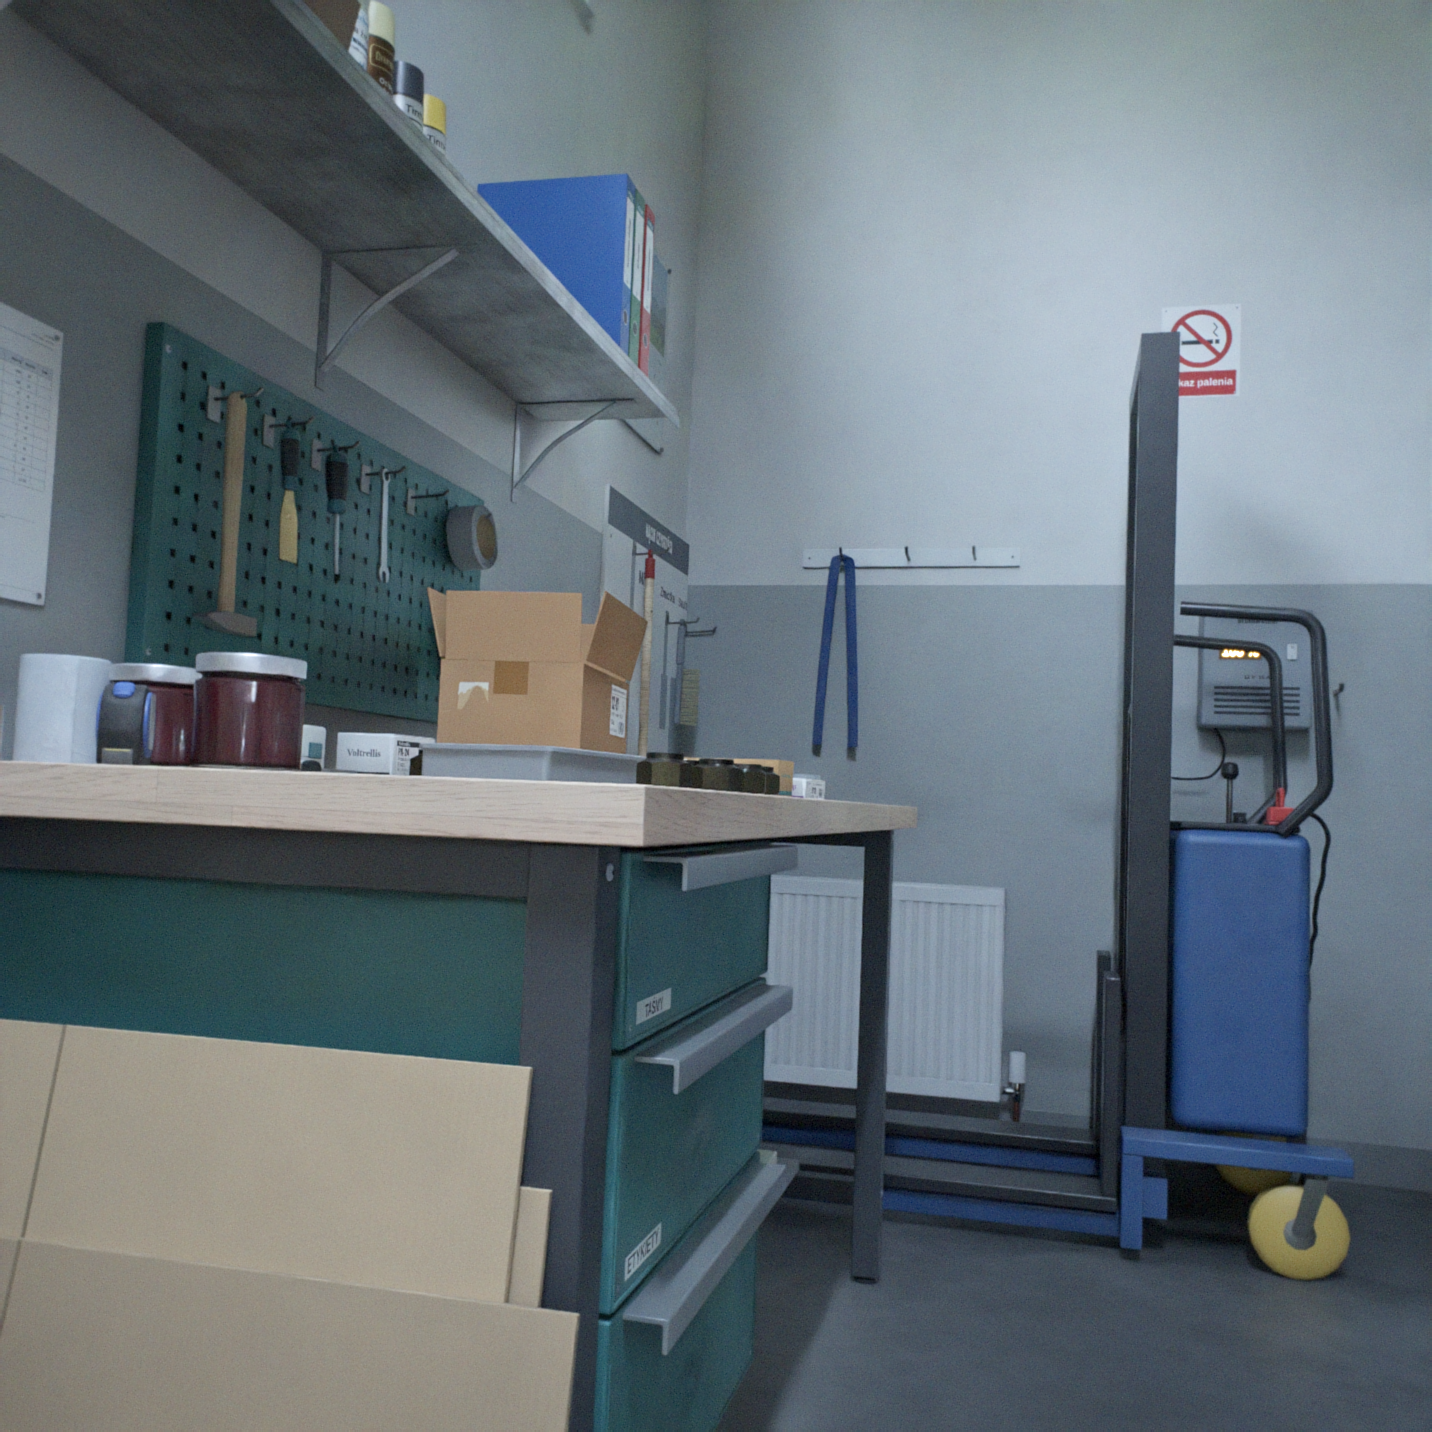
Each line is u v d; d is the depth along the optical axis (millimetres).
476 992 970
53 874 1065
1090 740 3591
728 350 3922
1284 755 3227
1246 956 2734
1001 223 3752
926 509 3745
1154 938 2808
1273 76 3602
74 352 1484
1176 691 3547
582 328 2172
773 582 3838
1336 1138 3377
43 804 972
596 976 901
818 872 3745
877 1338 2235
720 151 3973
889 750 3721
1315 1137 3389
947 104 3815
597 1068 907
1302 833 3447
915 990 3562
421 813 899
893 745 3720
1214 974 2746
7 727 1402
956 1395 2032
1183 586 3562
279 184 1753
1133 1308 2426
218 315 1733
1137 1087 2795
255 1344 881
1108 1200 2723
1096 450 3643
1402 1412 2051
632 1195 975
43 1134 963
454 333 2287
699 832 997
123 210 1556
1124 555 3605
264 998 1012
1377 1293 2569
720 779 1206
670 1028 1072
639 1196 992
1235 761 3498
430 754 1105
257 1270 895
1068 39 3744
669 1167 1069
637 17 3367
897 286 3812
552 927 902
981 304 3749
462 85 2410
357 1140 907
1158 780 2829
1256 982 2726
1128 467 3291
